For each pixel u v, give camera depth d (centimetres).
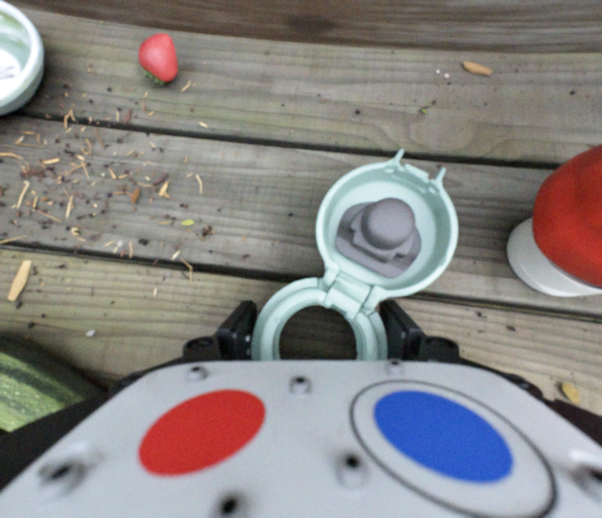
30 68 18.0
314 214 17.4
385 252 11.8
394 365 6.4
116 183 18.3
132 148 19.1
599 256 11.1
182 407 5.3
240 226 17.3
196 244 17.0
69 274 16.6
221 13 25.5
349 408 5.1
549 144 18.4
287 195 17.8
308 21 25.1
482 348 14.9
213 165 18.6
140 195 18.0
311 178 18.1
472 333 15.1
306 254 16.7
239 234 17.1
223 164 18.6
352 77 20.4
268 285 16.2
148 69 19.1
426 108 19.5
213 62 21.1
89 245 17.0
